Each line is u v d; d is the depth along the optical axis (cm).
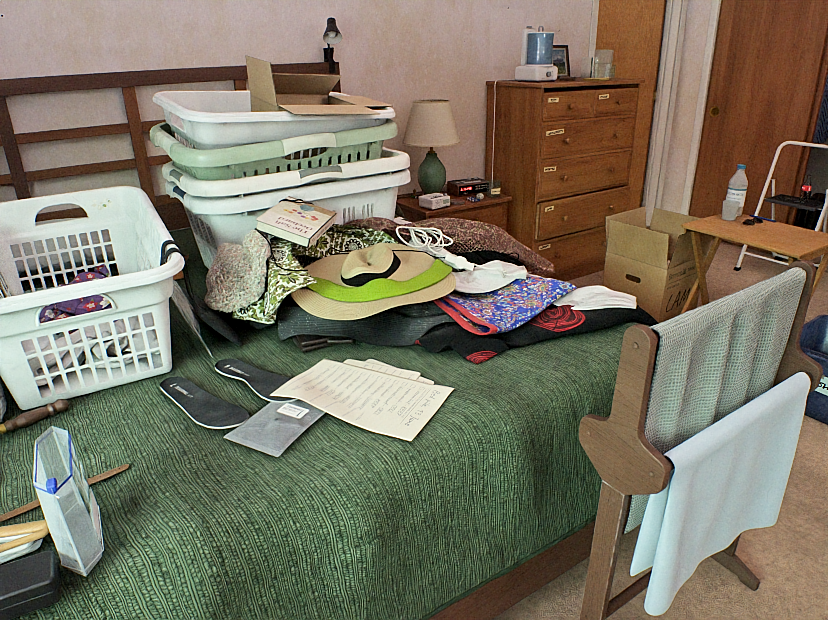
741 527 137.1
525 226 346.0
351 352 150.0
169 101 169.6
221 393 132.7
